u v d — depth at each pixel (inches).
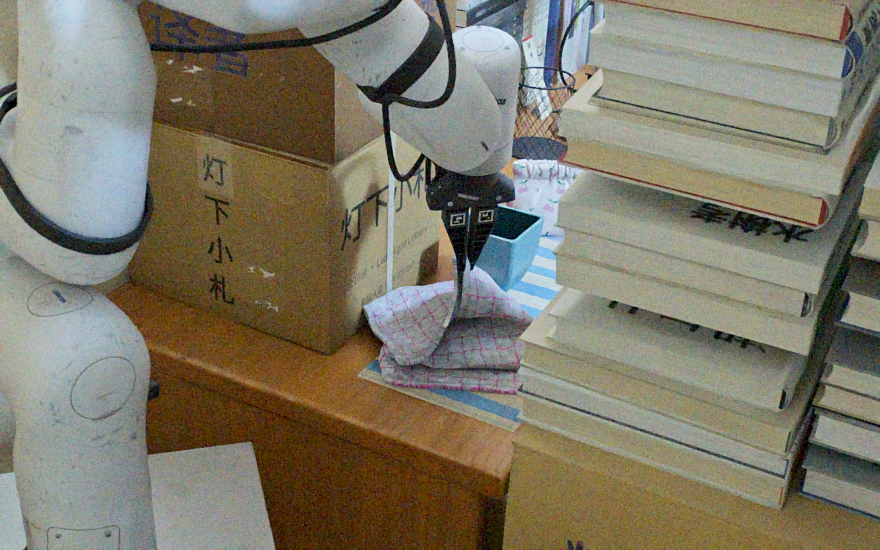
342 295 50.78
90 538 33.12
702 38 31.85
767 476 37.04
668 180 34.01
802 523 36.89
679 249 34.95
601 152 34.67
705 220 35.12
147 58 29.14
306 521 51.86
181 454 45.14
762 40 31.06
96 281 30.30
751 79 31.76
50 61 27.64
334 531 51.22
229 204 50.48
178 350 51.17
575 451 39.65
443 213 47.86
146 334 52.20
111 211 29.39
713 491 38.09
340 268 49.95
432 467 46.09
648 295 36.29
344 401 48.33
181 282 54.11
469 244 49.34
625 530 39.21
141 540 34.51
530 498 40.74
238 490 43.41
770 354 36.84
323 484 50.27
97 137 28.40
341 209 48.63
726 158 32.69
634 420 38.74
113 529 33.37
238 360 50.68
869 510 37.16
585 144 34.81
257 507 42.62
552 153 72.48
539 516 40.87
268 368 50.24
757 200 32.88
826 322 38.80
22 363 30.23
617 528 39.35
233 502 42.80
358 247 50.87
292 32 45.10
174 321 53.28
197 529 41.44
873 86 35.41
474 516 46.66
